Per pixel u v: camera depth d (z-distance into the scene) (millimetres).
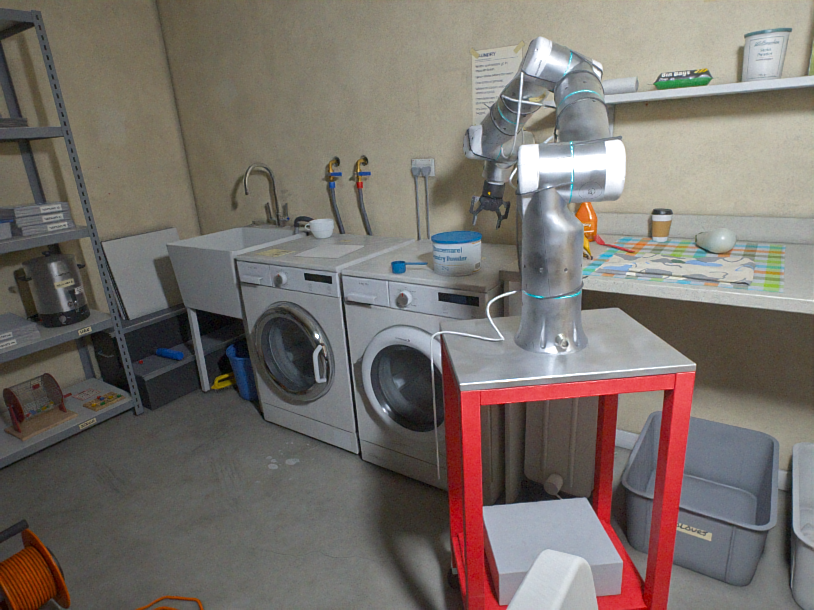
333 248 2299
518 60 1976
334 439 2316
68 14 2694
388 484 2072
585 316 1299
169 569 1733
